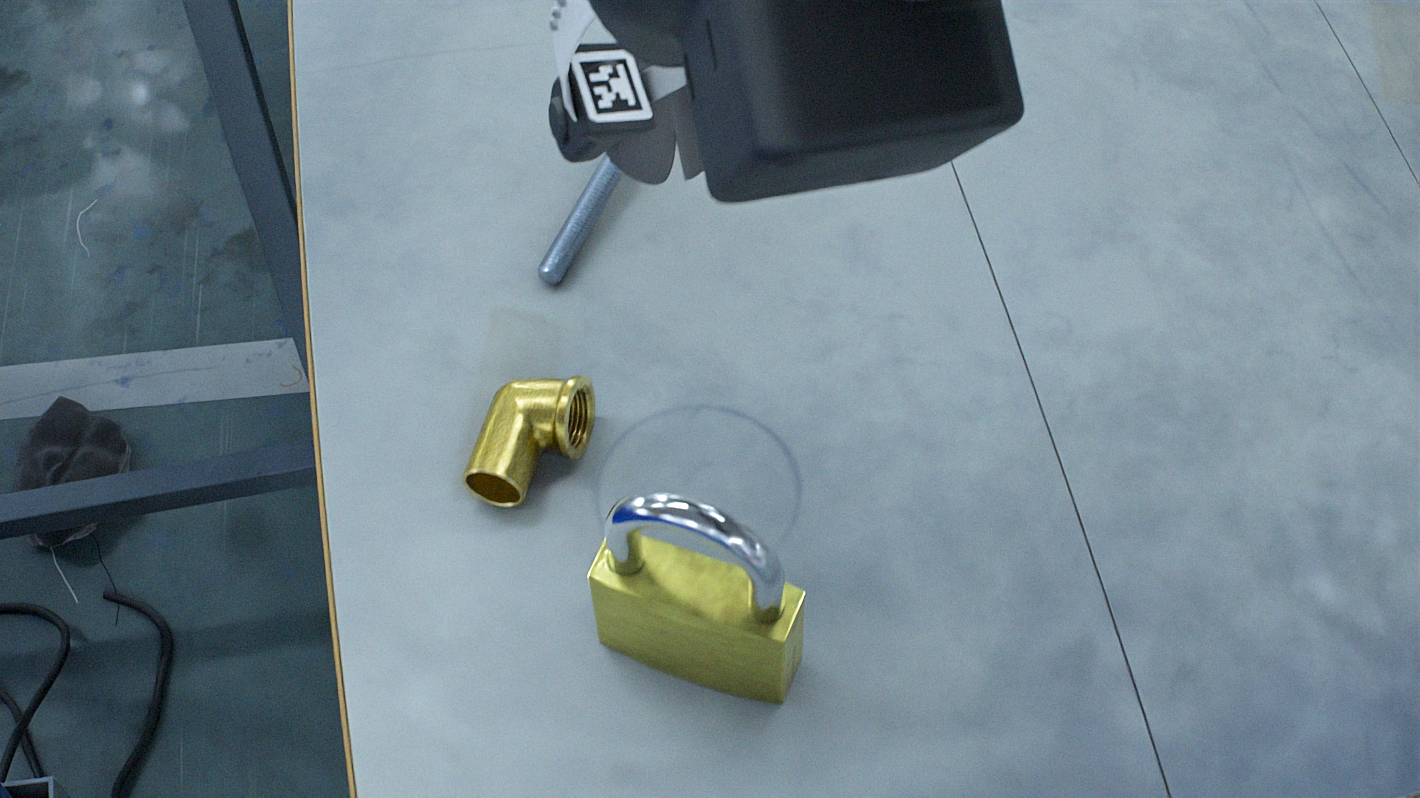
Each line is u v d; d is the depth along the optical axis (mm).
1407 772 509
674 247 630
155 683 1368
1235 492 568
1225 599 546
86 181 1680
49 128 1724
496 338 610
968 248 627
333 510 574
